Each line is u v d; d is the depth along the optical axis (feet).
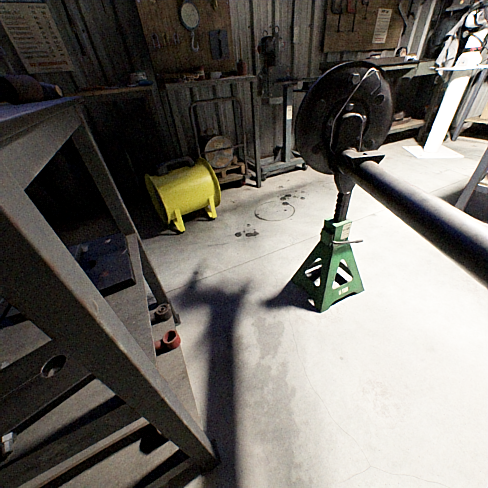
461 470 1.922
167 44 5.202
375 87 2.268
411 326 2.992
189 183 4.797
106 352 0.775
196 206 5.123
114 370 0.838
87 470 1.755
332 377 2.569
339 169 2.504
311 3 7.139
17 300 0.554
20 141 0.654
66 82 5.700
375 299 3.375
